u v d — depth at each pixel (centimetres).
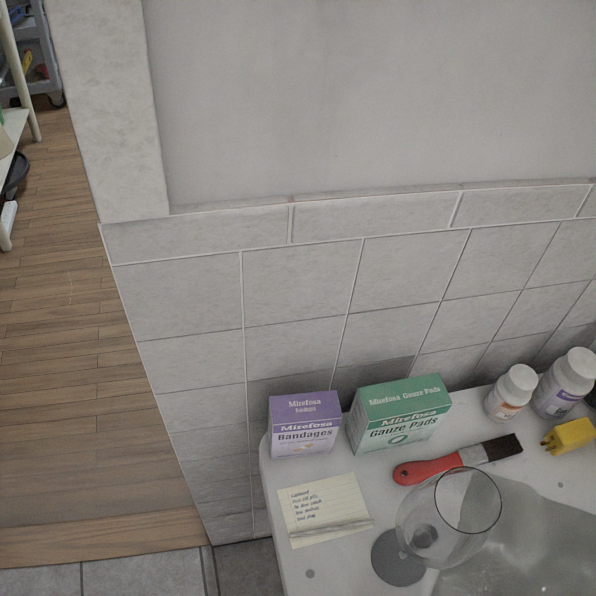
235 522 105.7
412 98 34.7
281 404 54.9
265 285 46.0
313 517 56.7
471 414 66.9
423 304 54.0
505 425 65.9
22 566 110.9
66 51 25.5
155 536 119.8
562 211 46.7
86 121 29.1
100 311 166.6
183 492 128.6
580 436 60.7
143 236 38.3
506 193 43.1
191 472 77.4
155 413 143.4
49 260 180.8
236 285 45.1
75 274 176.9
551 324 64.9
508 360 70.4
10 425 136.5
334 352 57.7
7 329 158.9
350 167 38.6
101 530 119.4
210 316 47.8
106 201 34.2
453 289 53.0
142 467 132.2
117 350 156.8
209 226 39.0
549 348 70.8
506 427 65.7
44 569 111.6
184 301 45.3
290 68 31.1
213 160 35.4
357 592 51.2
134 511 124.0
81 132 29.6
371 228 43.0
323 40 30.0
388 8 29.1
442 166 40.4
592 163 43.5
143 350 49.7
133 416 142.2
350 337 55.9
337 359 59.3
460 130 37.8
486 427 65.6
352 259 45.7
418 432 60.7
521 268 52.7
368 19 29.4
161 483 129.7
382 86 33.5
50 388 145.9
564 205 46.0
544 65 34.3
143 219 36.4
